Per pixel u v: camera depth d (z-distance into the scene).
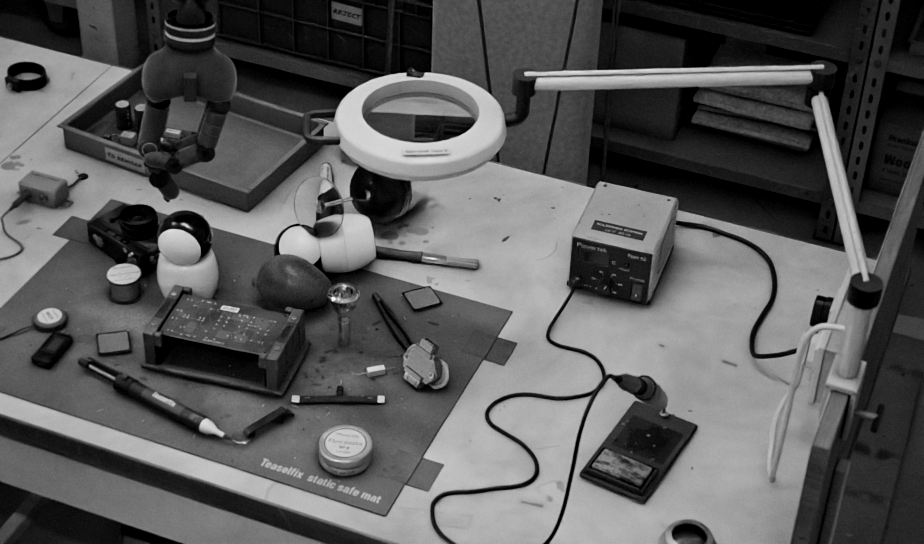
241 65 4.208
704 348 2.154
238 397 2.047
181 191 2.387
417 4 3.791
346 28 3.917
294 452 1.975
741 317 2.206
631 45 3.684
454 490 1.931
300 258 2.163
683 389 2.090
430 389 2.071
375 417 2.027
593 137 3.790
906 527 2.566
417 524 1.894
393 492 1.929
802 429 2.040
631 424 2.023
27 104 2.552
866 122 3.506
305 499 1.918
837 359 1.729
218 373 2.064
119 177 2.409
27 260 2.249
